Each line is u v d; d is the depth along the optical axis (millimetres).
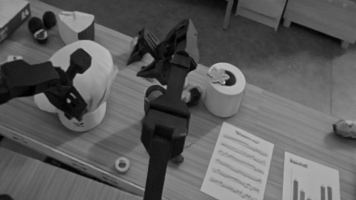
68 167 1502
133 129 1371
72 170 1497
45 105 1237
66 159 1274
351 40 3470
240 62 3187
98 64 1246
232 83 1501
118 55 1604
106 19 3256
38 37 1551
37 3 1734
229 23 3514
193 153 1348
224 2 3722
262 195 1284
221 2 3714
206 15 3535
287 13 3524
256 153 1393
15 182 1137
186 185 1261
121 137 1341
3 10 1570
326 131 1523
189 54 966
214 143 1392
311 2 3394
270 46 3395
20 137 1290
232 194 1267
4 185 1125
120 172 1243
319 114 1578
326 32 3505
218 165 1332
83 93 1206
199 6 3609
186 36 988
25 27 1619
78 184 1166
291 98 3011
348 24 3397
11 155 1191
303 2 3418
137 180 1243
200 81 1586
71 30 1510
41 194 1126
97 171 1255
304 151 1438
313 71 3271
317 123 1543
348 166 1427
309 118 1554
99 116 1342
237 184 1295
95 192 1159
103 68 1250
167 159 785
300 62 3320
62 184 1157
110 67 1275
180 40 1015
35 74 849
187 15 3485
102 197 1152
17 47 1536
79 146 1289
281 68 3226
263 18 3568
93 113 1301
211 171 1311
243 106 1535
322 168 1398
